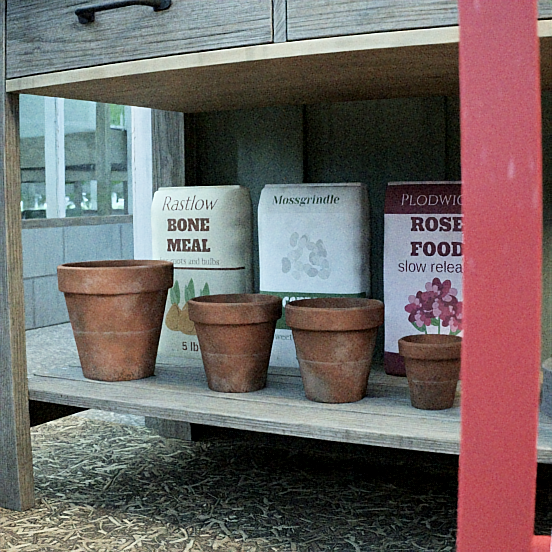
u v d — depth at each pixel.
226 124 1.895
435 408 1.277
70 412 1.646
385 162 1.727
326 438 1.207
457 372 1.281
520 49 0.394
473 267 0.408
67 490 1.582
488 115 0.400
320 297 1.600
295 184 1.644
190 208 1.720
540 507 1.437
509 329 0.406
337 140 1.773
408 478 1.628
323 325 1.303
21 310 1.455
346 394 1.338
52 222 3.754
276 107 1.833
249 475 1.672
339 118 1.767
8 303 1.430
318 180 1.800
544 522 1.367
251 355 1.416
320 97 1.622
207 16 1.204
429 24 1.052
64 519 1.431
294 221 1.611
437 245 1.484
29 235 3.632
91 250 3.988
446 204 1.474
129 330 1.512
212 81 1.376
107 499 1.535
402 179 1.713
